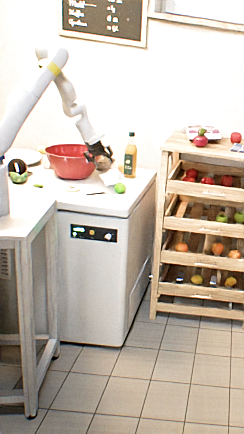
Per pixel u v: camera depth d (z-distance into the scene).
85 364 1.852
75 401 1.656
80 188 1.840
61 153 2.025
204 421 1.652
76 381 1.753
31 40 2.141
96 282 1.816
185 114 2.288
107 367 1.854
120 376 1.815
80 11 2.087
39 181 1.851
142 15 2.090
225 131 2.324
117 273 1.801
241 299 2.184
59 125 2.301
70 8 2.082
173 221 2.018
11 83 2.217
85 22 2.106
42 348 1.909
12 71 2.195
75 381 1.752
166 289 2.156
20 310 1.369
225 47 2.165
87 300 1.849
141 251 2.129
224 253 2.272
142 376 1.833
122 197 1.806
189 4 2.264
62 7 2.079
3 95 2.239
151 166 2.392
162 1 2.255
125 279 1.833
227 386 1.847
